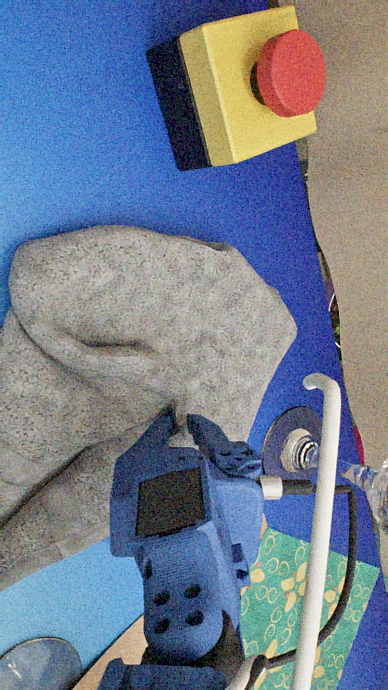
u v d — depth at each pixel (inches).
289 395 17.38
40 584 13.22
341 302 17.96
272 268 16.20
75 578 13.76
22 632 13.12
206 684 6.07
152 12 12.86
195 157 13.12
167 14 13.09
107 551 14.20
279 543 17.94
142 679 6.02
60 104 11.90
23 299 10.73
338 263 17.23
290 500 18.11
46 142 11.84
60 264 11.00
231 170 14.83
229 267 13.24
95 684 14.34
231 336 14.46
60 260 11.02
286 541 18.15
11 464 11.22
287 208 16.22
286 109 11.59
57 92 11.83
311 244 17.02
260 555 17.45
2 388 11.03
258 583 17.60
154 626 6.81
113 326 12.54
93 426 11.61
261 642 18.09
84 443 11.69
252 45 12.00
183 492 8.40
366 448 19.93
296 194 16.35
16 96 11.36
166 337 13.66
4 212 11.53
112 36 12.37
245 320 14.33
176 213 14.00
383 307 16.77
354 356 18.18
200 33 11.35
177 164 13.73
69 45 11.84
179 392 12.50
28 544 11.51
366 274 16.67
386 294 16.47
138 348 12.28
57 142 11.98
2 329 11.22
